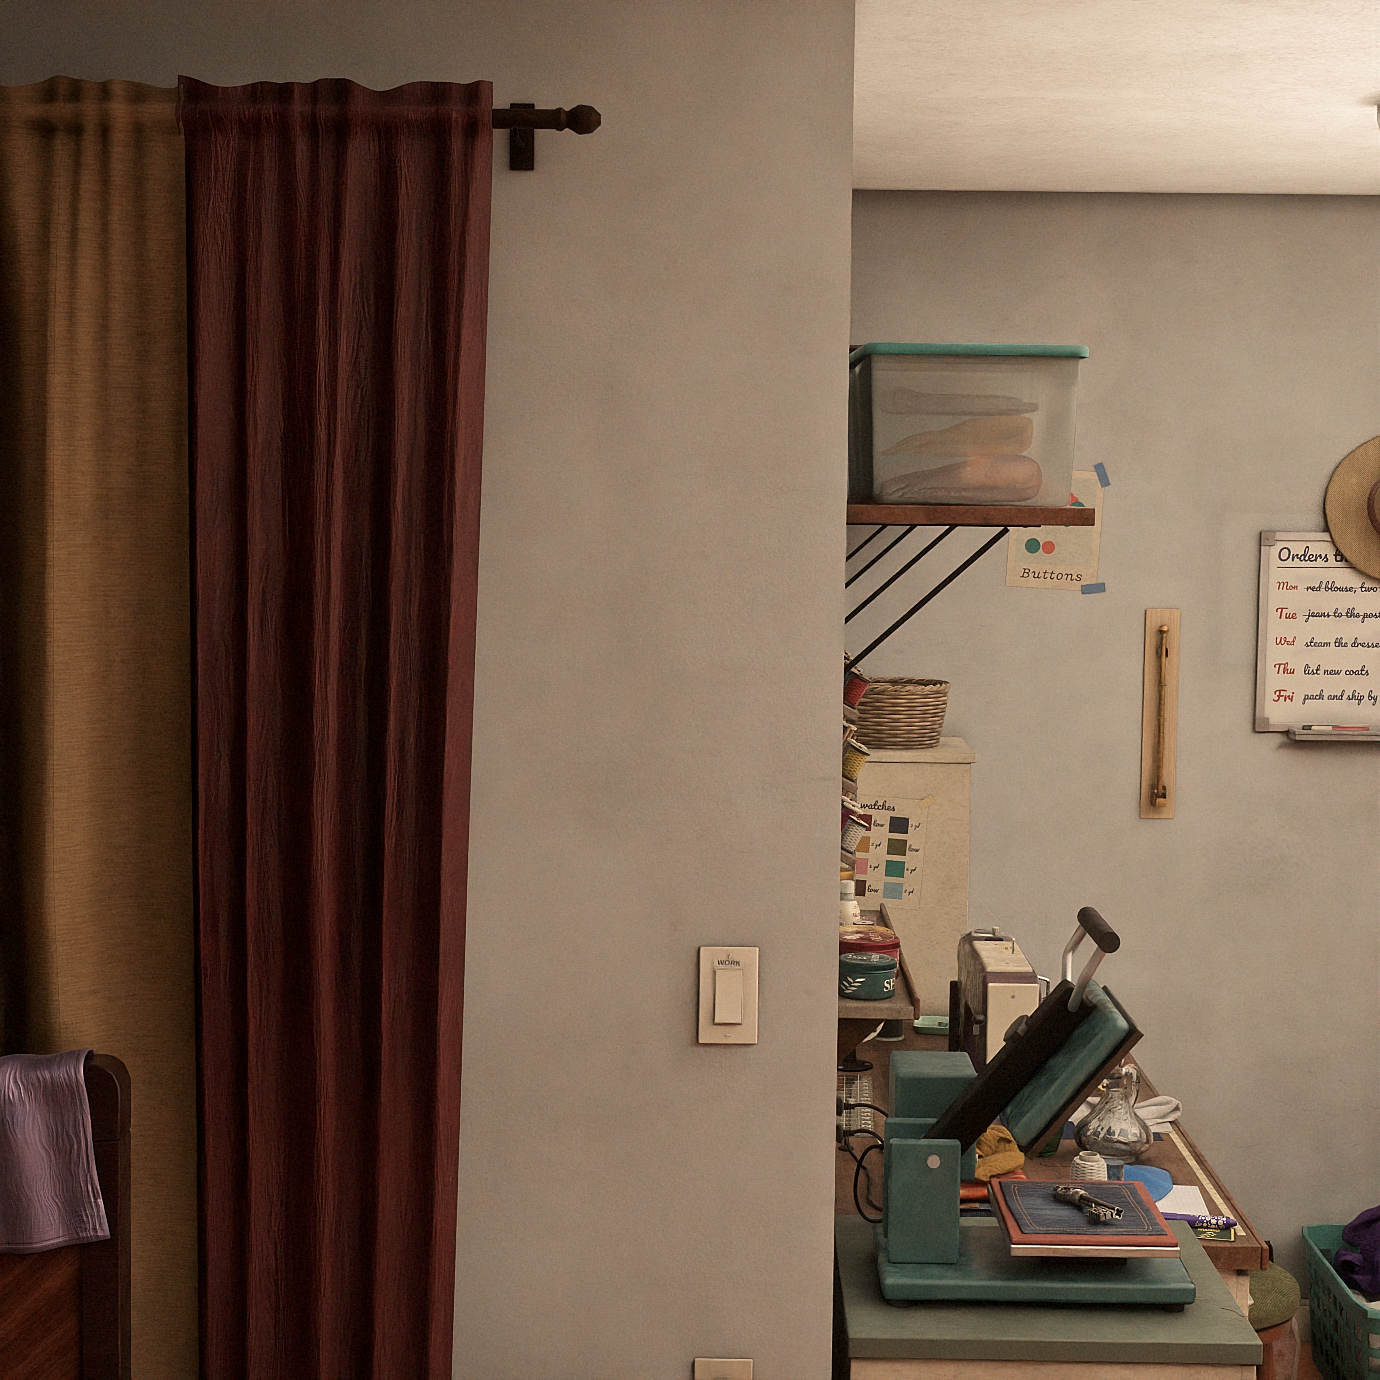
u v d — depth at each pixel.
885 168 4.585
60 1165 2.608
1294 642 4.970
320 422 2.636
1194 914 5.029
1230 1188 5.078
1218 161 4.434
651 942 2.792
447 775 2.666
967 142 4.230
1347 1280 4.759
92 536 2.658
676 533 2.752
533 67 2.709
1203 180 4.705
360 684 2.696
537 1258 2.826
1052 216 4.912
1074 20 3.124
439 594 2.658
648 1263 2.825
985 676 4.994
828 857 2.781
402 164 2.625
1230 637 4.979
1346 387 4.932
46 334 2.615
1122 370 4.936
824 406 2.737
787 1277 2.824
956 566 4.975
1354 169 4.520
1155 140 4.179
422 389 2.658
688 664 2.764
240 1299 2.761
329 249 2.632
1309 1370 4.920
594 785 2.778
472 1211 2.823
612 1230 2.822
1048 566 4.971
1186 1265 3.124
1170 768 4.999
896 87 3.661
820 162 2.714
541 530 2.753
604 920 2.791
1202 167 4.518
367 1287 2.756
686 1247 2.822
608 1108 2.810
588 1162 2.816
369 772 2.705
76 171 2.628
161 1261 2.770
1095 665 4.988
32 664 2.645
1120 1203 3.058
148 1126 2.754
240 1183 2.749
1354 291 4.915
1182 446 4.947
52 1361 2.635
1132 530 4.963
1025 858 5.025
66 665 2.643
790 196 2.717
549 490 2.749
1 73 2.719
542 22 2.705
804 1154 2.811
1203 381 4.935
